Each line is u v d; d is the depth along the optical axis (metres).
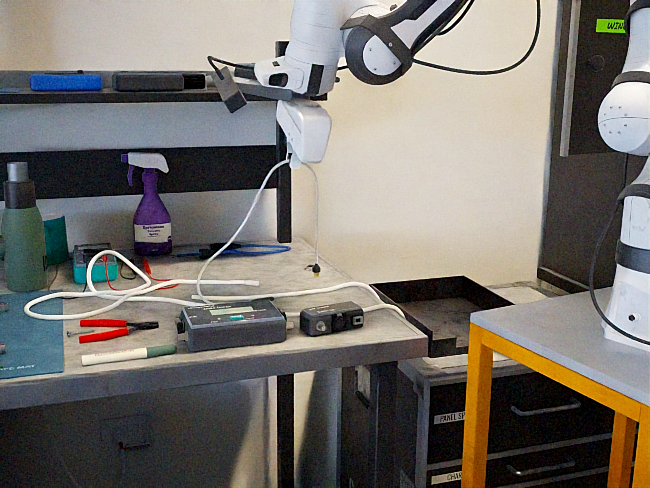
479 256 2.075
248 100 1.487
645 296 1.143
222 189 1.736
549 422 1.596
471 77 1.946
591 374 1.063
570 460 1.611
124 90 1.445
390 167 1.932
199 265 1.609
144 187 1.656
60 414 1.807
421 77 1.903
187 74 1.504
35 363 1.089
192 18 1.698
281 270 1.577
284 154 1.753
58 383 1.040
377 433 1.272
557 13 1.983
